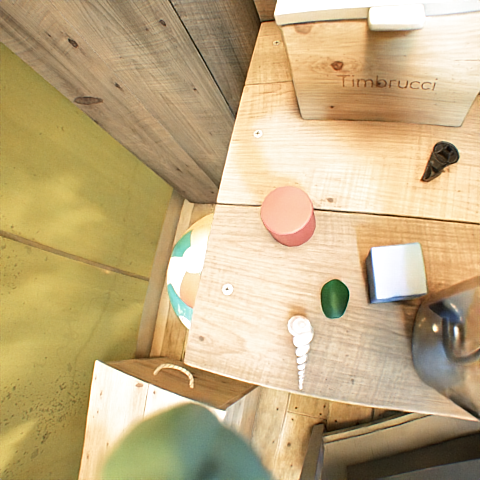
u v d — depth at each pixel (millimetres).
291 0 155
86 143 691
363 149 231
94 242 762
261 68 295
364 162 227
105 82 509
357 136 236
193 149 738
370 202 217
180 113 590
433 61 156
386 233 206
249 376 208
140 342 980
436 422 577
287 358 203
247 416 748
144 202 956
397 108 210
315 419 803
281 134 260
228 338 222
